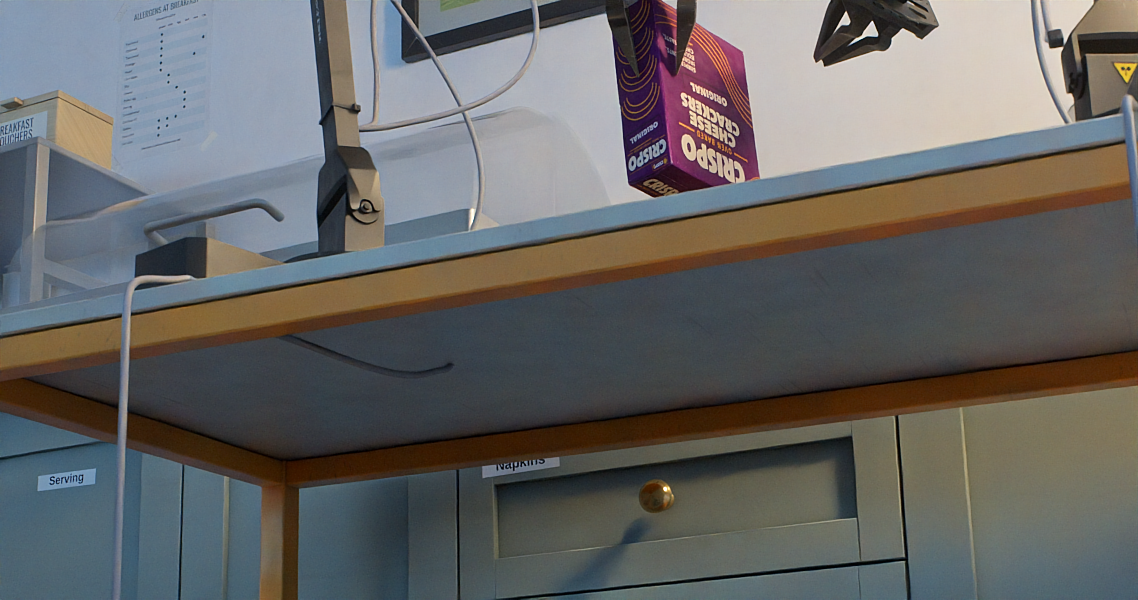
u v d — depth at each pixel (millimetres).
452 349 1182
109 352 1066
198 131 2552
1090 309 1150
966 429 1392
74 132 2254
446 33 2354
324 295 1010
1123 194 856
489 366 1232
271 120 2493
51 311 1087
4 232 2465
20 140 2247
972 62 2019
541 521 1552
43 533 1823
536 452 1432
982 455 1381
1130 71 1071
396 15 2427
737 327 1157
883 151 2048
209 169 2529
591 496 1535
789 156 2103
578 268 949
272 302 1024
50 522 1821
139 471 1780
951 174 877
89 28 2703
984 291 1097
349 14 2467
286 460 1530
